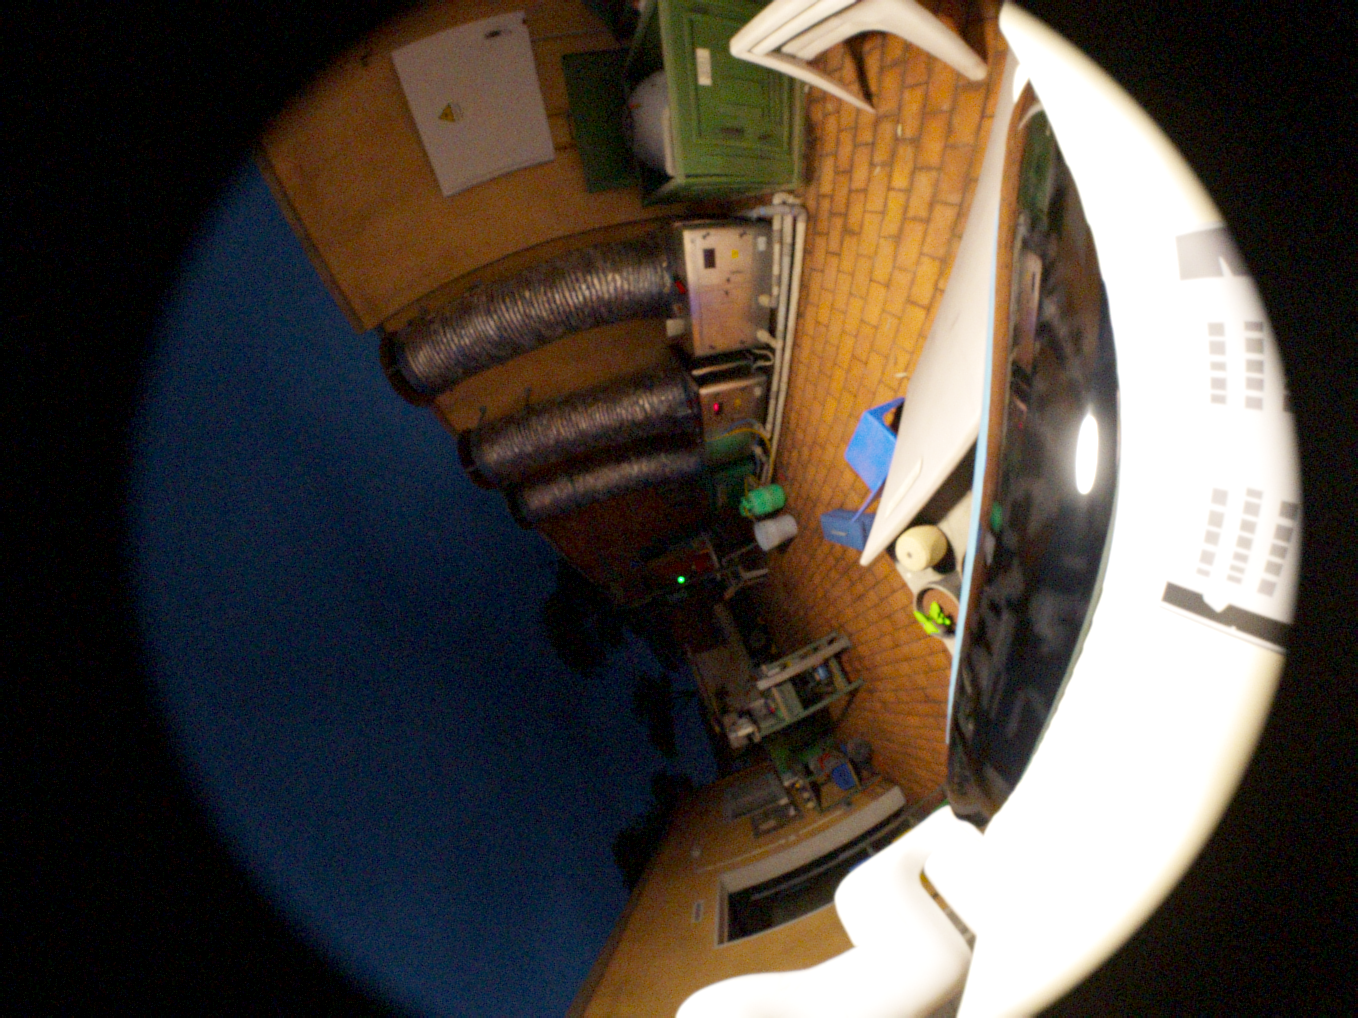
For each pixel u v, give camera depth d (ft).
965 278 1.275
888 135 1.362
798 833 5.869
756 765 13.851
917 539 1.263
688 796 12.691
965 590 0.197
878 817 5.320
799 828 6.136
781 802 8.199
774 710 8.211
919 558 1.254
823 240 3.347
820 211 3.016
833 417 5.361
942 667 3.987
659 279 5.400
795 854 5.044
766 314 5.743
